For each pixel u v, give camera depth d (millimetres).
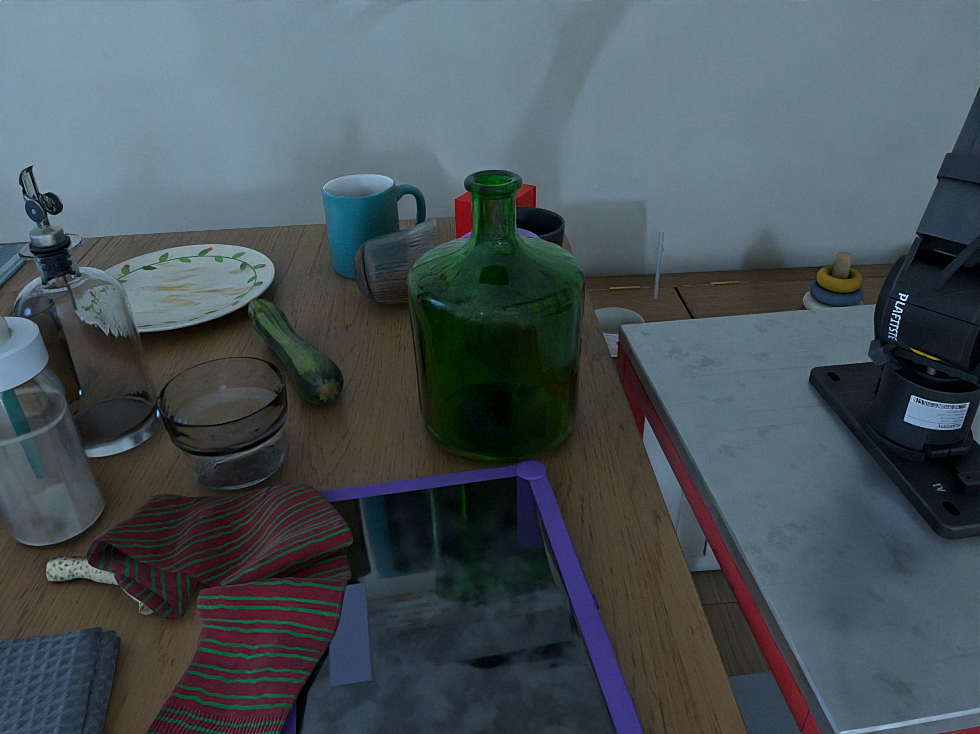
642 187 1474
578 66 1349
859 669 393
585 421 626
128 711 411
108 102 1330
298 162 1410
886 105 1414
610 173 1456
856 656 400
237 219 1460
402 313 792
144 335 768
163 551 497
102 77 1308
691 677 421
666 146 1434
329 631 431
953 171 457
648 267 1565
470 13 1292
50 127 1346
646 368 646
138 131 1361
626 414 632
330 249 866
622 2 1296
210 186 1423
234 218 1459
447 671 411
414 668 413
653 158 1445
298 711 392
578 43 1328
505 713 389
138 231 1460
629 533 517
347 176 872
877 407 539
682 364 649
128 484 573
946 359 469
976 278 450
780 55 1356
